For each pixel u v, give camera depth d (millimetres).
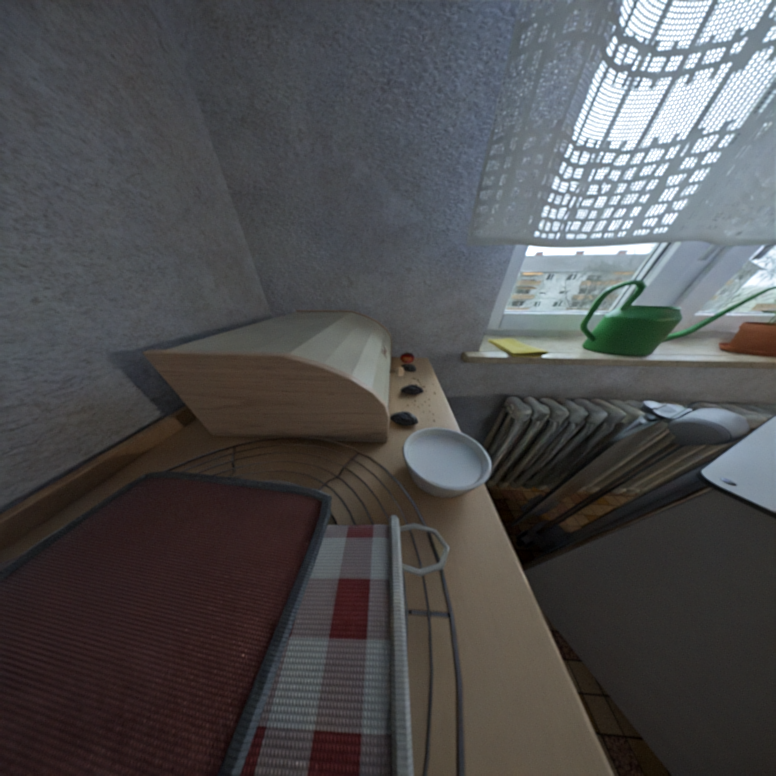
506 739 99
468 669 116
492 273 474
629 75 245
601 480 780
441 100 325
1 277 176
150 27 273
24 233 186
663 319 496
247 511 159
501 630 129
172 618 109
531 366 626
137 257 268
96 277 232
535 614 136
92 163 226
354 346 303
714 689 303
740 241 338
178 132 312
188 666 94
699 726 329
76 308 218
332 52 304
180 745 78
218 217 388
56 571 127
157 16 280
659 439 619
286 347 230
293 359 198
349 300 531
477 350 601
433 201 401
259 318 518
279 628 104
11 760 76
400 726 82
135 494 175
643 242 325
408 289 506
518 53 223
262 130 356
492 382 672
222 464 232
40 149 193
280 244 461
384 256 464
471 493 214
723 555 265
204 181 357
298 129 353
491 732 100
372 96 327
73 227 214
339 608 114
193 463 249
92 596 117
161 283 297
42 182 194
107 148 237
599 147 284
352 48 301
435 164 370
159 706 85
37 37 189
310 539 141
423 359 588
